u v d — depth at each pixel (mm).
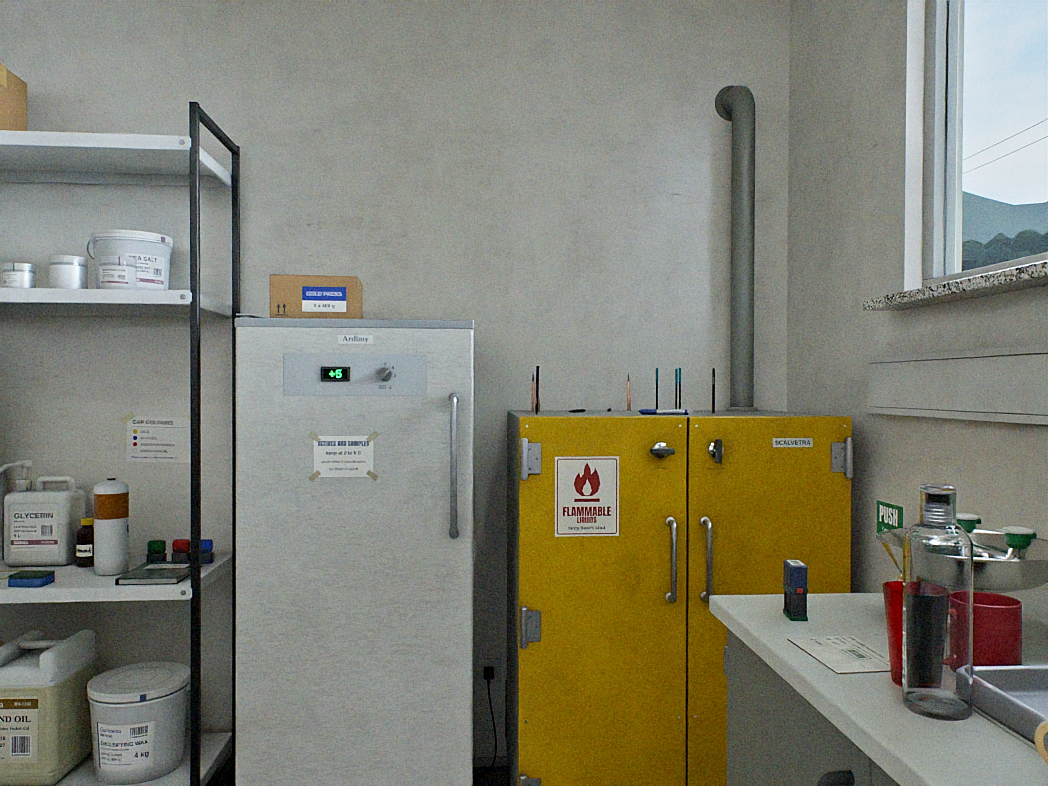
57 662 2331
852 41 2384
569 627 2173
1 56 2638
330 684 2106
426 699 2126
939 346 1944
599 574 2177
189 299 2255
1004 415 1642
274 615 2093
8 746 2310
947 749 867
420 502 2119
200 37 2686
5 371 2649
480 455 2775
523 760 2167
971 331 1822
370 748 2116
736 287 2692
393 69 2738
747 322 2684
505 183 2772
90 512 2675
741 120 2679
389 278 2744
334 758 2109
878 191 2231
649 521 2187
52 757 2320
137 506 2687
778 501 2215
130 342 2679
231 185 2664
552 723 2172
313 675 2102
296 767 2101
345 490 2104
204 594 2707
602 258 2801
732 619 1370
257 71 2702
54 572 2308
